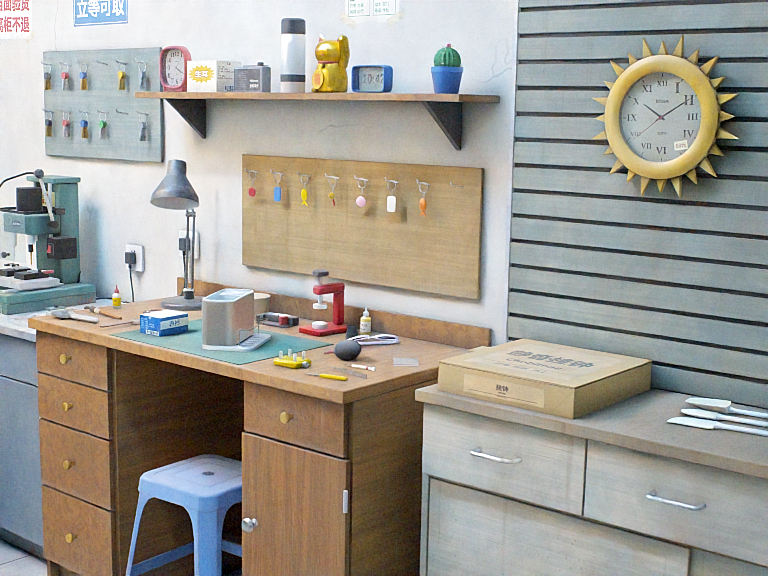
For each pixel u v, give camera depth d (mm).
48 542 3257
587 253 2561
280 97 2968
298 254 3211
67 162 3908
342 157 3085
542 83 2586
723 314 2367
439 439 2428
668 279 2439
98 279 3867
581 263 2574
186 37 3439
